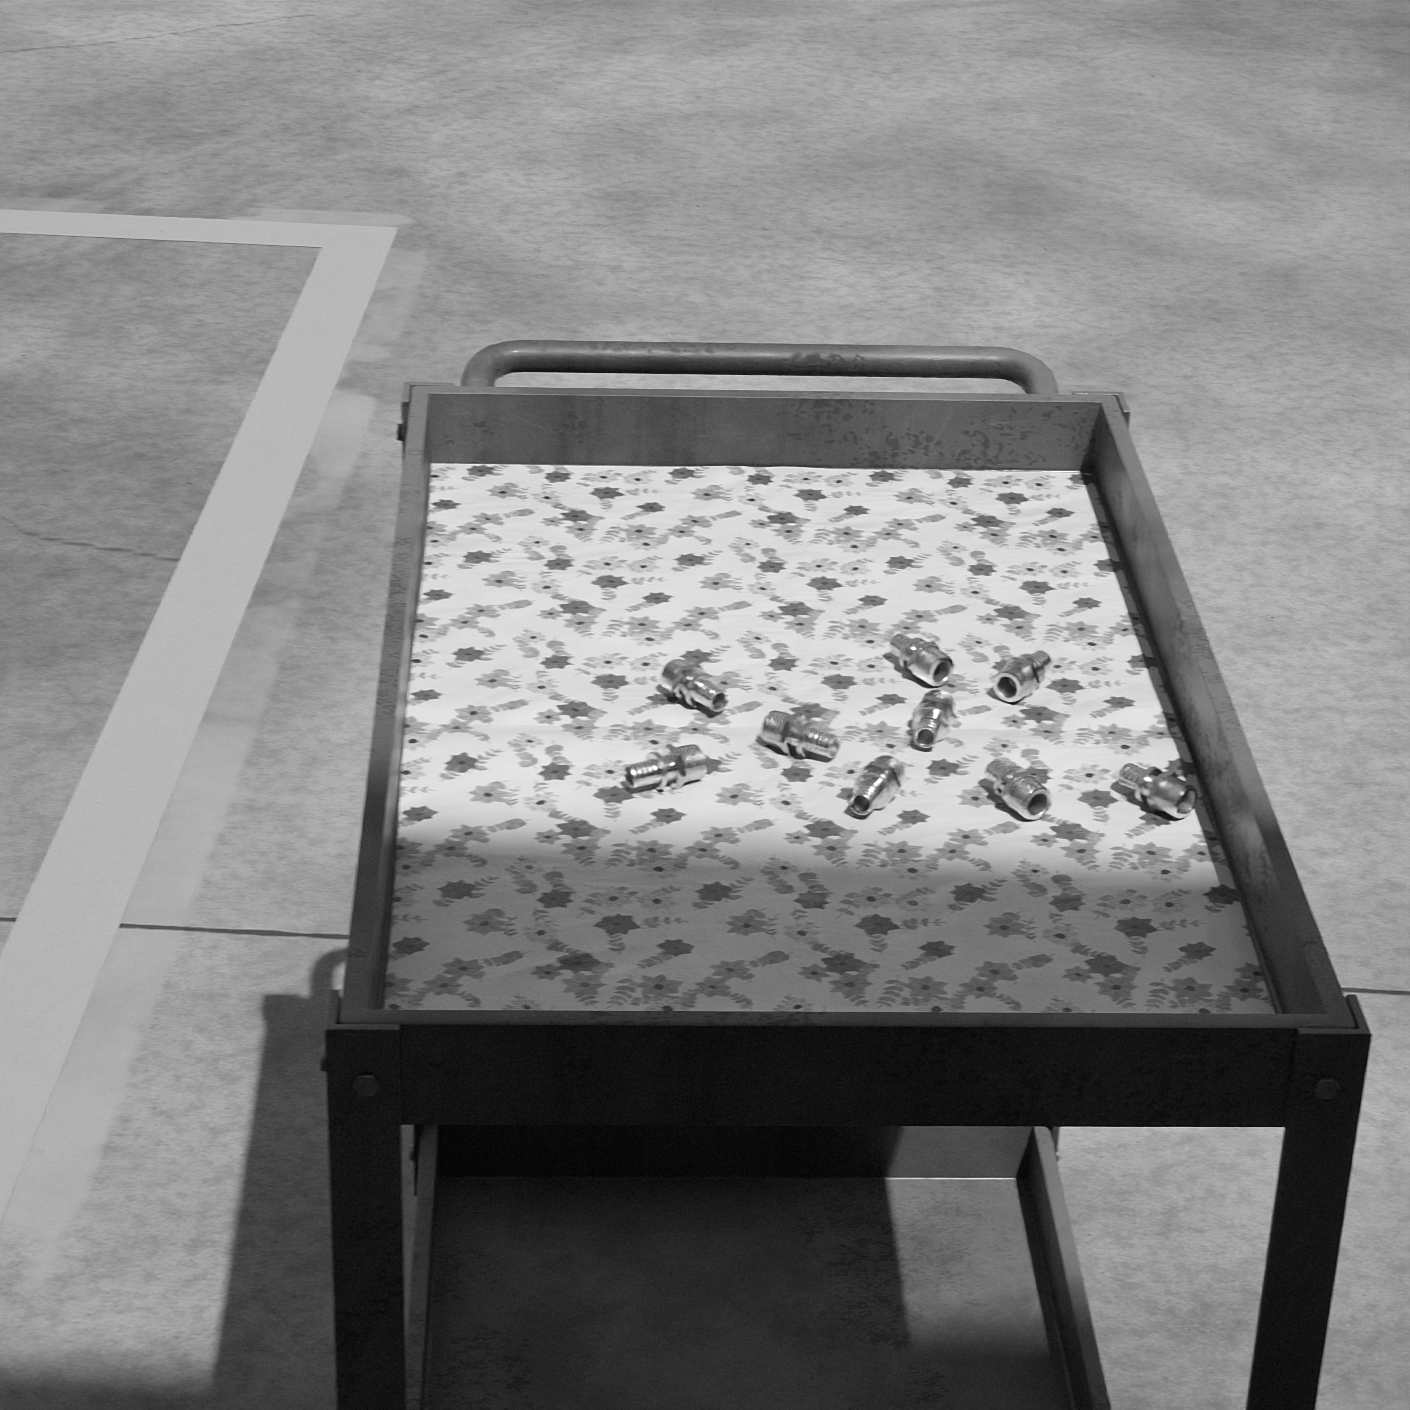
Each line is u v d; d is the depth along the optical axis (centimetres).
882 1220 249.6
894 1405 230.5
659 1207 250.2
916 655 196.2
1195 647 190.7
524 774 185.6
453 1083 155.1
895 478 224.1
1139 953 170.6
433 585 207.1
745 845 179.2
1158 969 169.3
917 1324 238.6
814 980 167.3
